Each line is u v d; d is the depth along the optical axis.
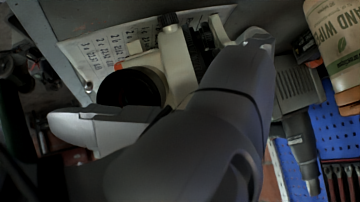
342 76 0.290
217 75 0.133
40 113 3.687
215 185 0.075
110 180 0.076
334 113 0.727
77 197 0.072
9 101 1.827
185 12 0.282
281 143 1.066
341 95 0.298
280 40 0.495
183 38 0.253
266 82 0.134
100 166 0.088
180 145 0.085
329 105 0.742
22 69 2.108
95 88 0.457
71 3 0.201
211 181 0.076
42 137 3.963
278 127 0.656
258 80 0.127
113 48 0.320
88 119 0.149
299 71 0.595
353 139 0.663
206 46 0.304
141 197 0.068
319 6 0.294
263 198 1.432
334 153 0.757
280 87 0.577
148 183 0.071
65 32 0.244
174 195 0.068
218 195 0.074
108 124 0.140
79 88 0.429
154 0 0.241
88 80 0.401
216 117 0.104
